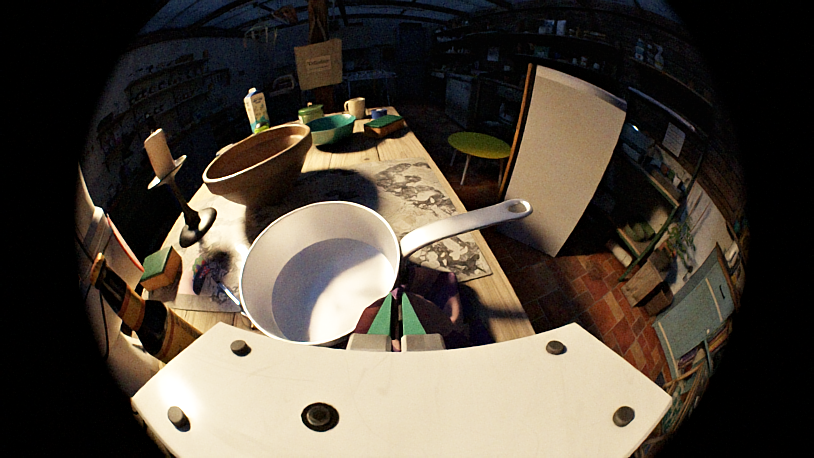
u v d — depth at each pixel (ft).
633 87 2.215
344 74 12.980
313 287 0.875
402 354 0.171
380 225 0.900
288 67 12.306
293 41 10.856
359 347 0.202
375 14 10.244
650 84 1.951
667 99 1.595
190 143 4.342
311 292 0.855
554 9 3.639
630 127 3.290
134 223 2.303
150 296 0.587
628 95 2.848
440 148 8.022
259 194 1.109
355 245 1.066
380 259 1.004
